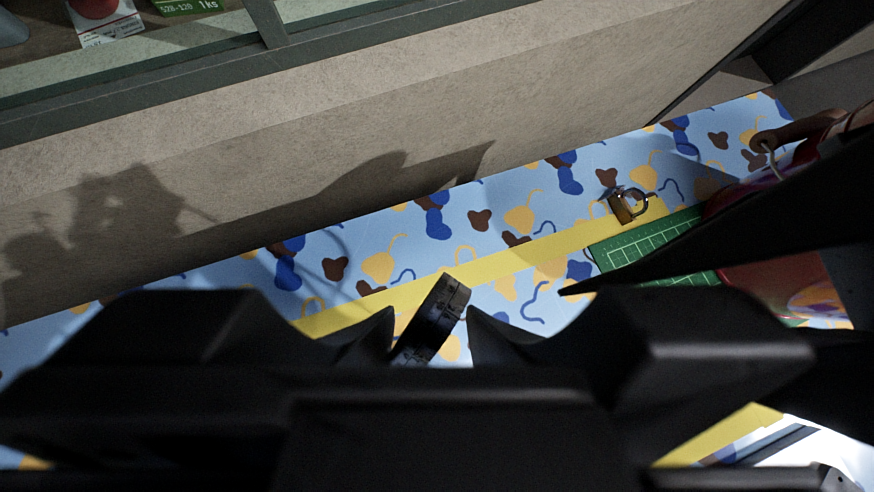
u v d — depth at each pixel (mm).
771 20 846
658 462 373
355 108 561
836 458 368
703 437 382
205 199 639
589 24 618
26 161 487
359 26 534
